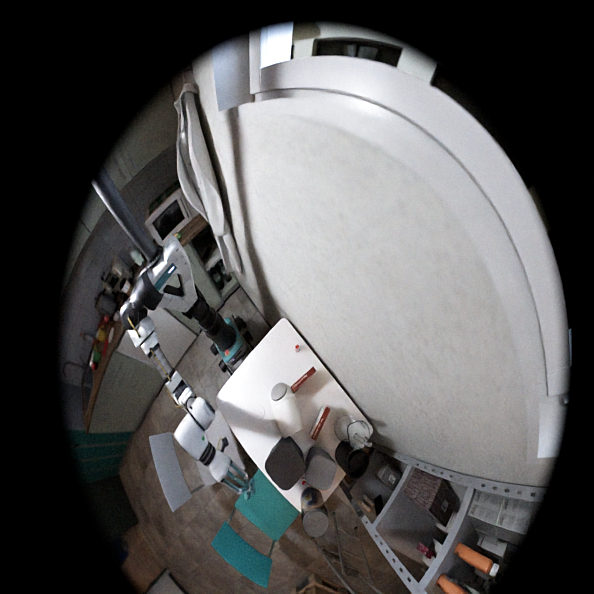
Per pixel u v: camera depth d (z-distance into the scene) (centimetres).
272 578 84.5
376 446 92.0
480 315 11.4
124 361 55.0
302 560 98.2
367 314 33.5
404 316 24.8
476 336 13.2
